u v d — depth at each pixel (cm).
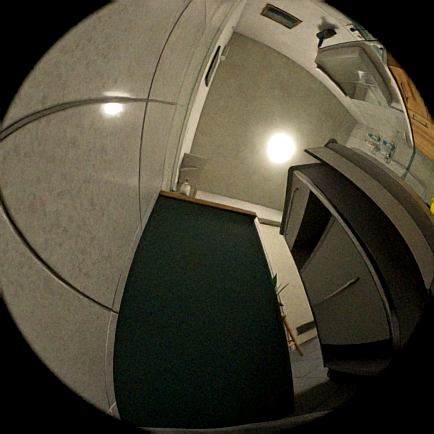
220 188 240.5
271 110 156.4
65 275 5.7
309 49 58.3
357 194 32.0
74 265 7.2
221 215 47.4
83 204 8.4
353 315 17.6
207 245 36.0
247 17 41.3
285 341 20.1
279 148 188.3
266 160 209.0
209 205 48.4
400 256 12.1
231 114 161.5
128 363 9.8
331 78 75.2
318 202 45.9
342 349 20.3
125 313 16.9
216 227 42.2
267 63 109.2
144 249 28.6
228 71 120.6
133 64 6.8
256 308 26.0
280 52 93.5
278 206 275.9
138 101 12.0
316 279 41.1
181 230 36.8
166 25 5.3
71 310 5.2
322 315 33.2
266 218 239.9
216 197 240.5
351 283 20.1
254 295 28.5
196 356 15.2
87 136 6.6
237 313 24.1
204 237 37.7
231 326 21.6
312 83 119.0
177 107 31.5
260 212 252.1
